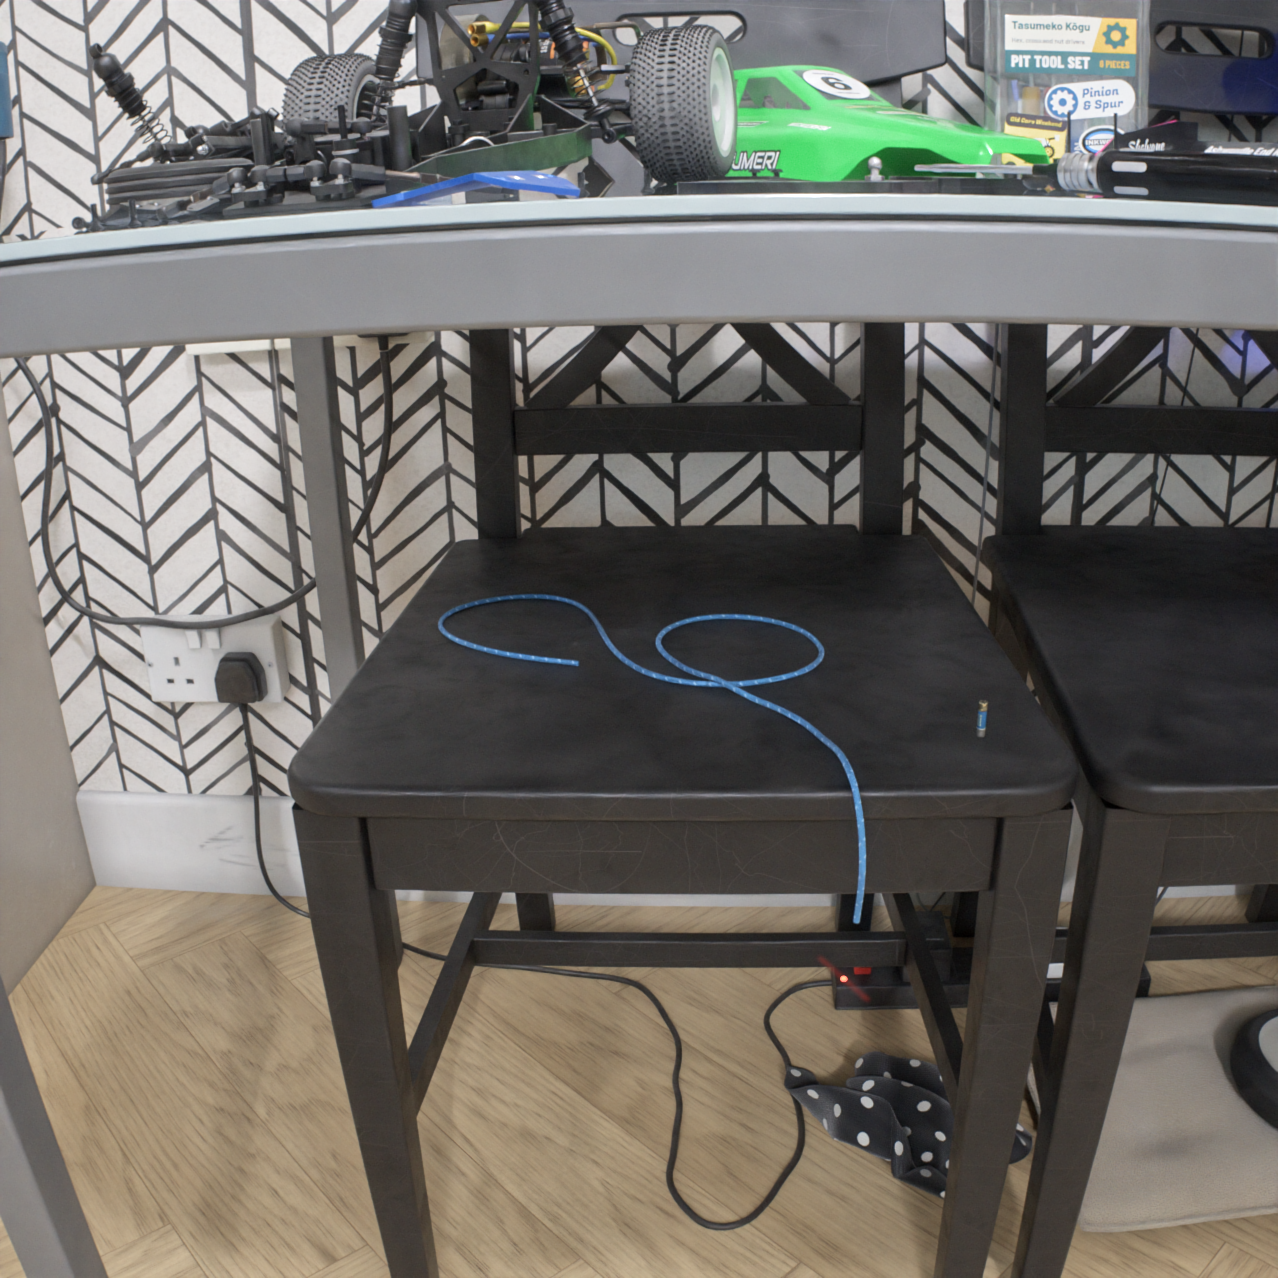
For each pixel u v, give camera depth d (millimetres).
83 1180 922
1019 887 636
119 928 1274
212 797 1308
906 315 354
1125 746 638
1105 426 991
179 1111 1007
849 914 1214
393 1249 772
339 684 1089
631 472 1155
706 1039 1095
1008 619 1027
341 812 633
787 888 655
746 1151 958
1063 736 775
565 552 996
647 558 974
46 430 1135
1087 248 343
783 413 1011
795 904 1293
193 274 364
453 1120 1002
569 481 1162
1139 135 587
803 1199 905
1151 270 343
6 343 376
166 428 1171
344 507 1044
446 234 356
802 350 1103
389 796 628
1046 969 655
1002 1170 713
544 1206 908
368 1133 732
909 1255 843
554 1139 979
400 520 1188
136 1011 1139
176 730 1290
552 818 627
